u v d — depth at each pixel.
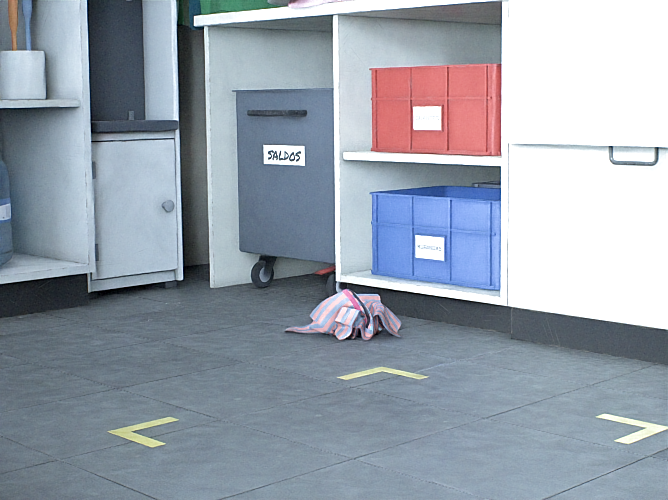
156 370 2.245
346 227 2.865
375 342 2.486
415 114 2.700
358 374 2.193
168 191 3.187
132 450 1.729
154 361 2.324
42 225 3.065
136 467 1.648
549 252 2.411
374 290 2.842
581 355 2.336
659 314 2.239
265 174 3.107
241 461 1.671
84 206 2.908
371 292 2.850
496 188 2.918
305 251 3.023
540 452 1.697
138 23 3.233
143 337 2.568
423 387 2.092
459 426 1.839
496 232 2.578
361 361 2.306
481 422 1.859
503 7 2.436
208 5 3.312
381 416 1.903
